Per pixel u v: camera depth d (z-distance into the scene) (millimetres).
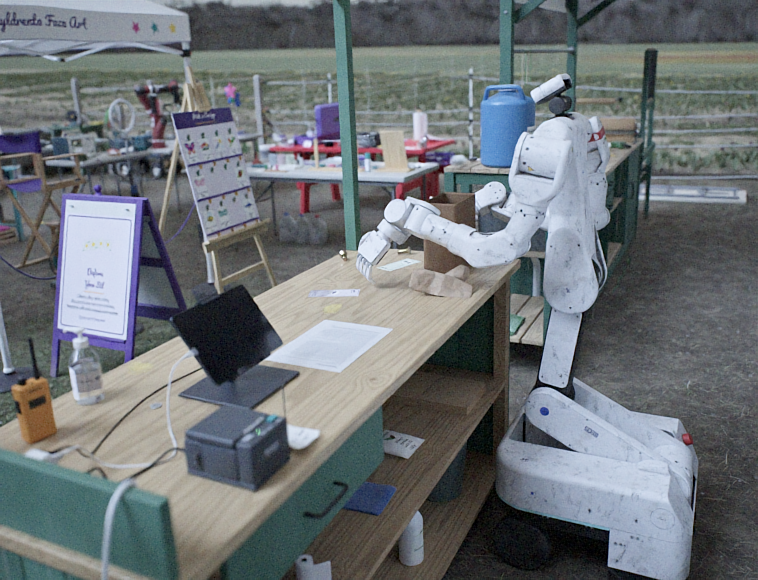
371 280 2224
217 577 1109
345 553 1701
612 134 5680
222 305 1587
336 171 5883
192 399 1538
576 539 2305
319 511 1351
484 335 2615
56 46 6978
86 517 1022
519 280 4589
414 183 7681
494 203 2512
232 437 1192
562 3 5609
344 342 1816
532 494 2177
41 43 7052
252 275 5688
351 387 1563
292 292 2241
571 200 2086
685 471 2159
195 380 1632
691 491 2171
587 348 3998
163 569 975
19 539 1095
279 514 1222
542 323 3782
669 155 10036
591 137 2228
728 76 31308
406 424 2297
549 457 2224
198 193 4302
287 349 1786
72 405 1533
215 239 4311
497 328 2535
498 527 2281
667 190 7983
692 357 3823
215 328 1535
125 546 999
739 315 4397
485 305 2581
